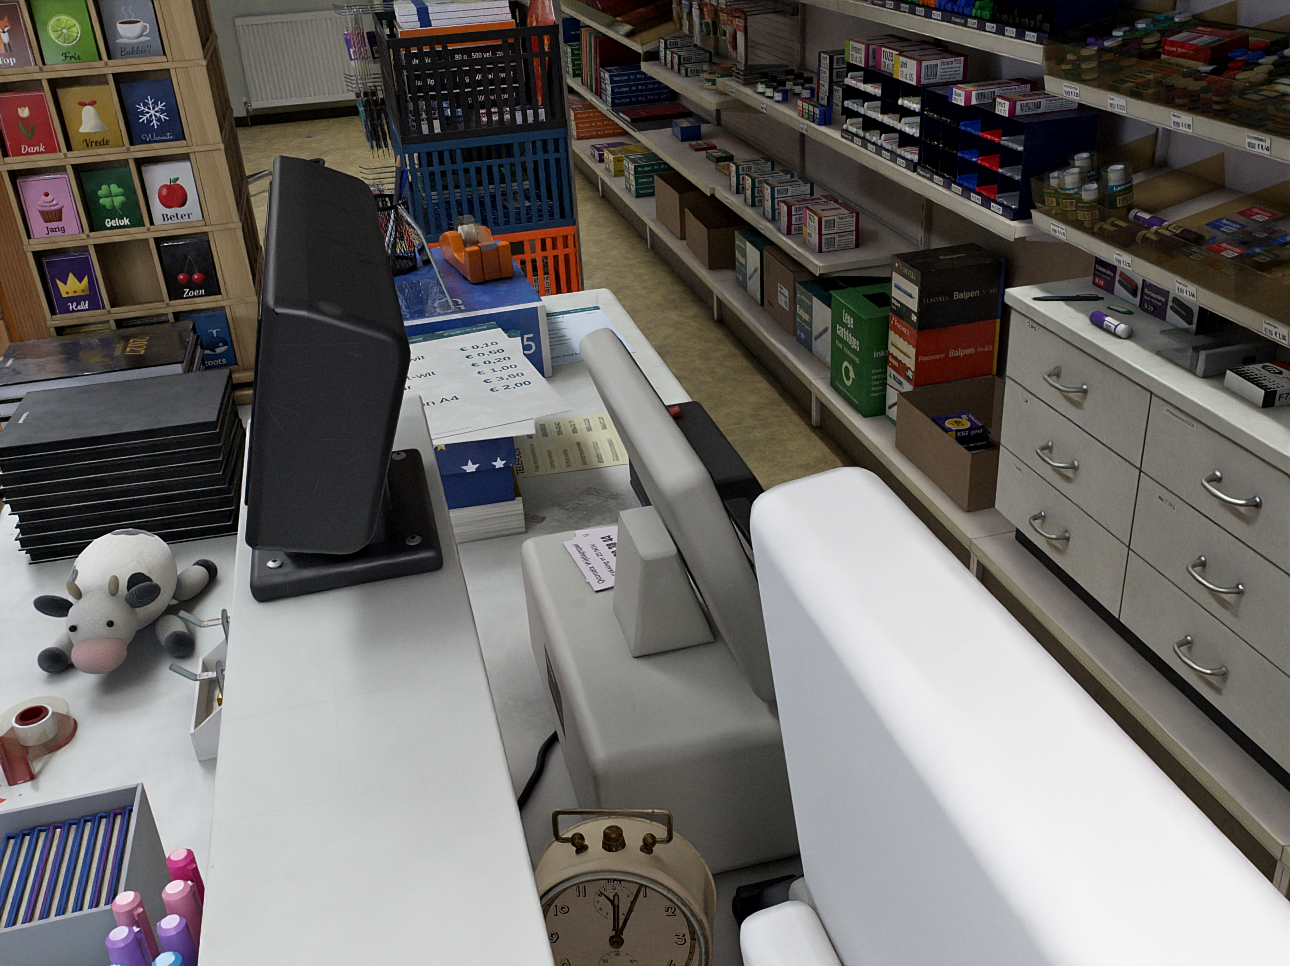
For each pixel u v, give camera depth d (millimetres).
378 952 347
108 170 1477
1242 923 144
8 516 1358
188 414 1249
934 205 3607
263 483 425
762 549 245
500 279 1687
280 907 365
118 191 1487
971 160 2745
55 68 1399
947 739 180
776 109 3824
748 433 3857
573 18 6929
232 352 1596
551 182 3041
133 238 1496
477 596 1155
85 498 1240
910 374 3307
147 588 1053
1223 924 144
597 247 5758
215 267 1560
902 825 200
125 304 1561
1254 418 1966
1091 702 182
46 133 1434
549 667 911
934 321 3224
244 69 8712
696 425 1247
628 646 857
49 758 980
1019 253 3187
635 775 758
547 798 903
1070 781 167
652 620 833
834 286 3955
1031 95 2584
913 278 3196
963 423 3223
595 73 6278
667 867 691
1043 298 2500
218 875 378
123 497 1246
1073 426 2447
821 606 218
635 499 1309
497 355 1380
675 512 691
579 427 1480
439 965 342
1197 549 2130
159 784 943
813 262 3664
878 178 3956
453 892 366
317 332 406
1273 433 1916
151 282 1557
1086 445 2413
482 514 1237
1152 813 160
